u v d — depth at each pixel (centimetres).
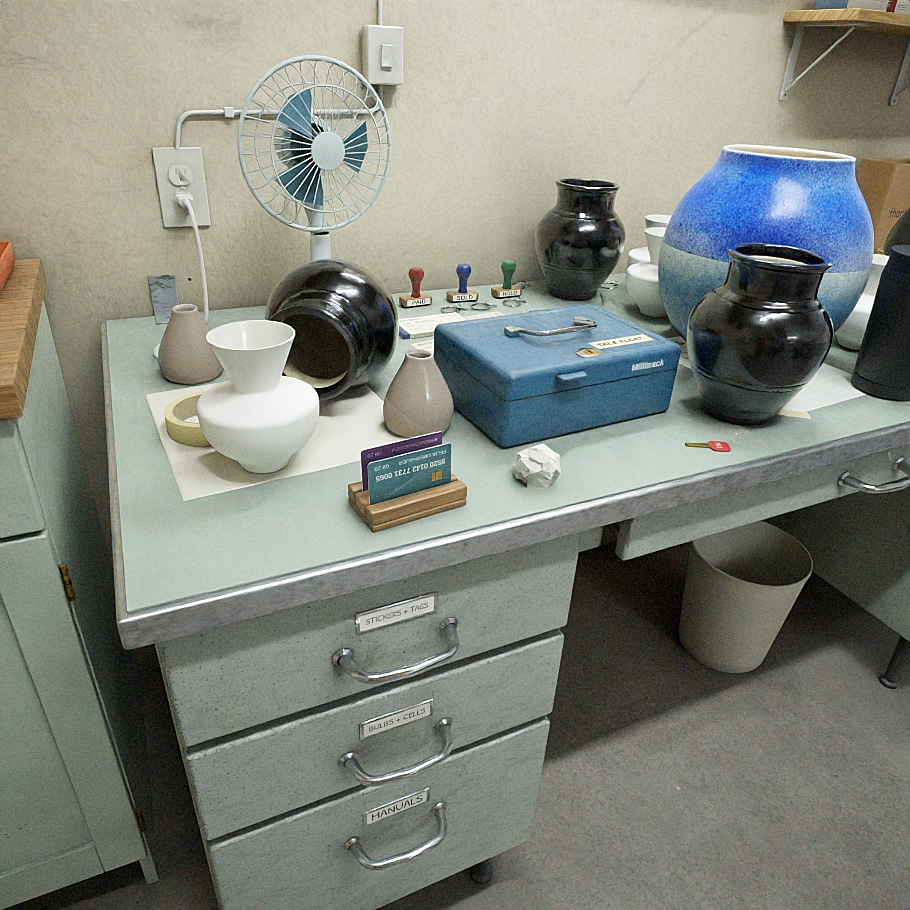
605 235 117.6
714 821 119.2
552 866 111.3
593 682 145.5
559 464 69.9
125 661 120.1
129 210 102.8
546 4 114.8
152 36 94.2
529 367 73.9
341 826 77.1
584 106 126.2
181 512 63.3
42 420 81.3
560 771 126.6
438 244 126.7
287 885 78.0
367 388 88.8
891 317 88.8
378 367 83.3
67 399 109.0
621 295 130.9
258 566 57.1
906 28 132.2
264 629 59.2
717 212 89.7
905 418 88.2
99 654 91.1
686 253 93.4
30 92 91.3
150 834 107.0
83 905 102.7
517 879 109.3
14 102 91.1
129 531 60.4
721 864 112.6
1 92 90.0
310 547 59.6
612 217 119.2
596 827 117.4
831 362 104.7
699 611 146.1
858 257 87.8
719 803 122.2
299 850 75.9
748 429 83.4
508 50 115.7
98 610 98.4
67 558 80.5
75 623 78.6
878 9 129.6
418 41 109.0
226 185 106.9
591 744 132.0
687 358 103.2
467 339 80.5
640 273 115.9
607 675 147.4
